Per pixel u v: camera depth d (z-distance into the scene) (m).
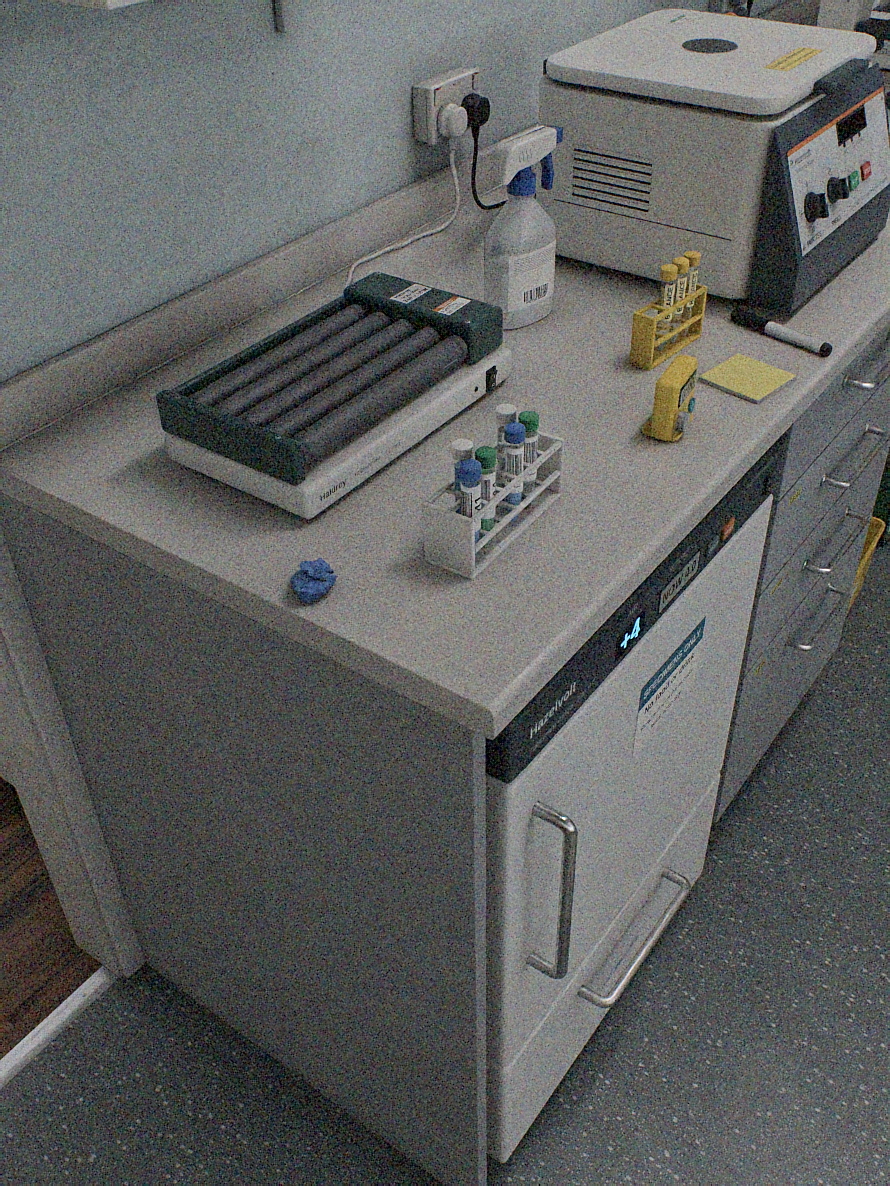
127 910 1.651
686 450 1.152
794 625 1.713
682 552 1.132
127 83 1.166
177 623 1.100
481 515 0.966
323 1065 1.506
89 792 1.490
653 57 1.375
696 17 1.525
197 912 1.486
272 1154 1.508
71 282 1.198
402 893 1.116
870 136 1.440
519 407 1.226
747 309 1.399
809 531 1.575
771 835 1.899
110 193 1.197
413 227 1.610
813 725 2.093
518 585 0.989
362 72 1.439
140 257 1.260
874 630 2.293
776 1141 1.507
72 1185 1.483
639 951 1.458
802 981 1.689
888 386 1.648
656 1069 1.588
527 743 0.979
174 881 1.476
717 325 1.367
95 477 1.136
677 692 1.297
